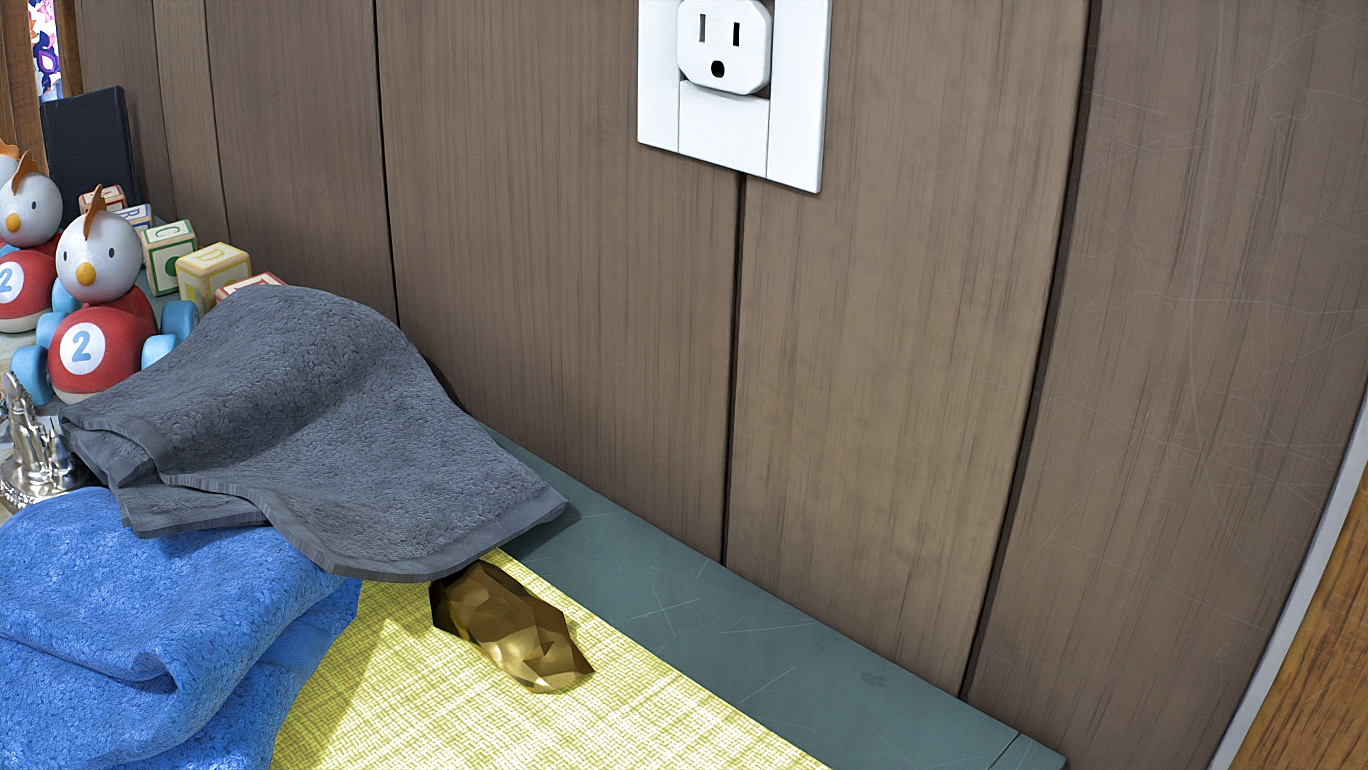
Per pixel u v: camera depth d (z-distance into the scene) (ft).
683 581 1.195
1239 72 0.633
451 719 0.985
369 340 1.435
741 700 1.032
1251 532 0.750
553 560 1.221
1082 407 0.830
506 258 1.318
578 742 0.968
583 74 1.100
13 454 1.267
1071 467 0.858
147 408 1.233
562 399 1.342
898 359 0.950
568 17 1.082
